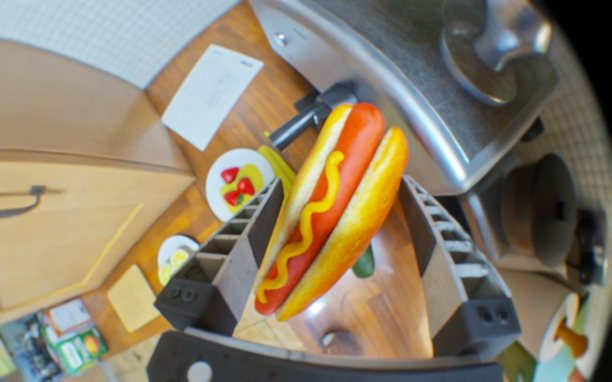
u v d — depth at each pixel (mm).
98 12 213
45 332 674
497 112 61
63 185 210
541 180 78
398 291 360
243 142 424
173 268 461
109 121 297
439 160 86
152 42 375
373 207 96
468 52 52
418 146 95
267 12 119
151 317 564
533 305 115
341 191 98
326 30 92
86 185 245
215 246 91
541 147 126
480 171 75
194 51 432
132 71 419
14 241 202
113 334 690
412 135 94
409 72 79
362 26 81
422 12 64
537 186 82
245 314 1519
